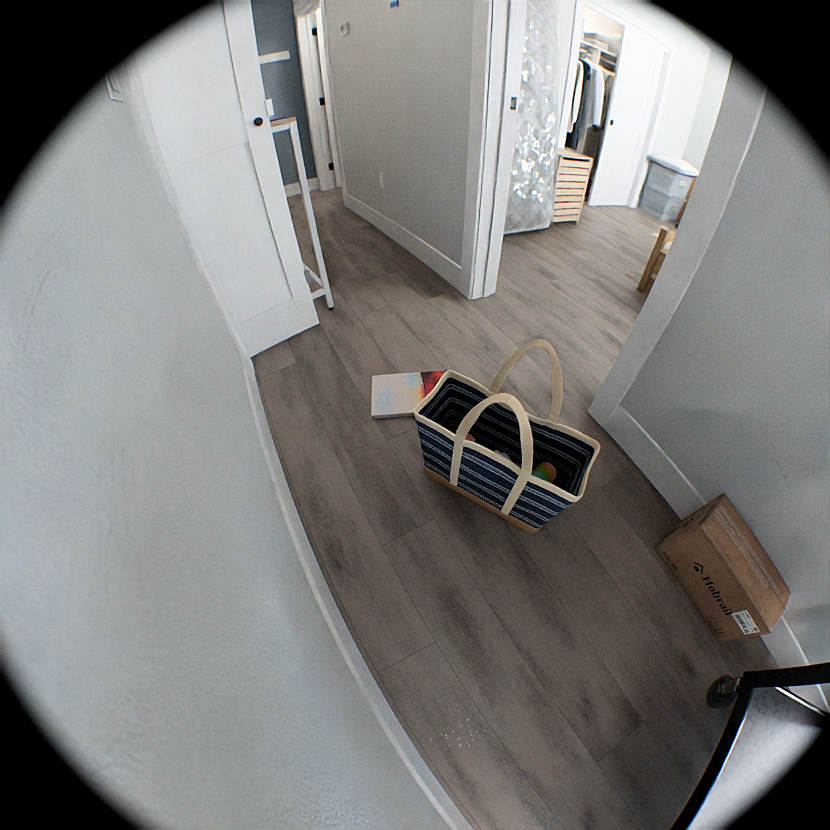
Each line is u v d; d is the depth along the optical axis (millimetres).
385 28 873
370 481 1062
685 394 801
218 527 417
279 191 940
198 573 303
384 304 1599
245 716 225
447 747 631
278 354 1409
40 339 150
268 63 1662
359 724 472
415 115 1169
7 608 67
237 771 159
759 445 619
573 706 674
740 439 672
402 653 777
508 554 928
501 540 953
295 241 1131
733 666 652
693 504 886
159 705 140
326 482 1059
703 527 703
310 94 2047
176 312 558
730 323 586
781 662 588
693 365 739
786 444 540
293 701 330
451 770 592
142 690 135
